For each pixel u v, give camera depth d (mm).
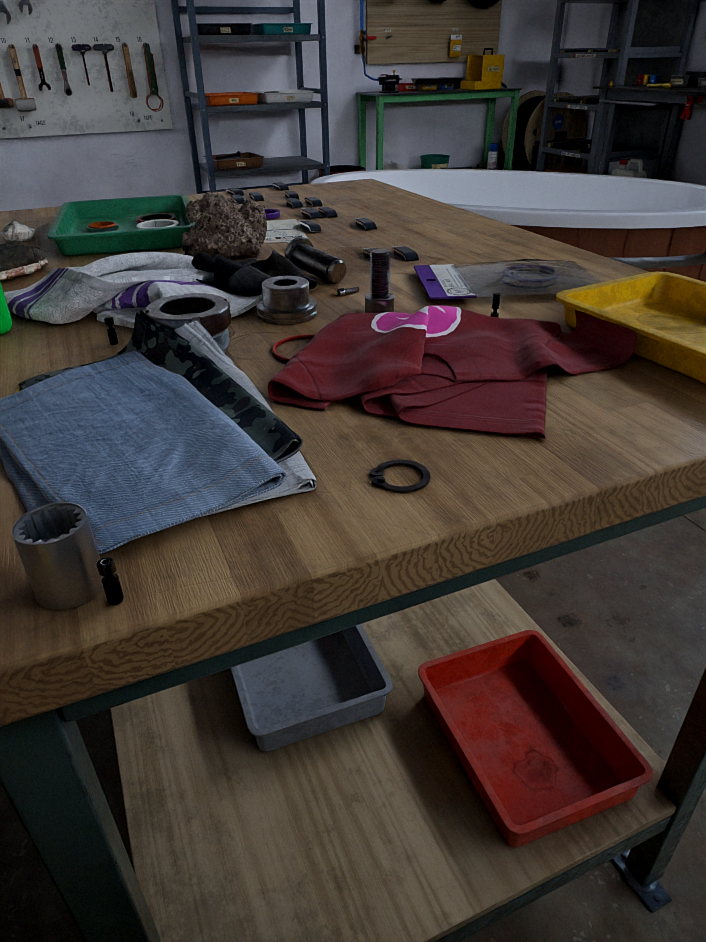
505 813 803
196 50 3547
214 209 813
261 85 4204
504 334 605
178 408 465
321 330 589
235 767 926
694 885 1004
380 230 992
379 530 370
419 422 471
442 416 478
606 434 458
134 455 417
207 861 818
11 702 300
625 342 558
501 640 1038
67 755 371
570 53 4182
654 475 417
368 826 852
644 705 1280
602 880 1012
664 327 620
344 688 1033
